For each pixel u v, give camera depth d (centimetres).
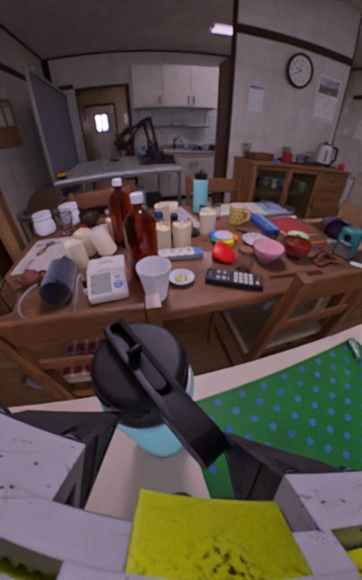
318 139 174.5
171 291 60.3
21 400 99.2
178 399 10.0
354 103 227.9
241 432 26.6
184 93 254.0
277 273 66.3
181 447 22.9
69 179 161.4
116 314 38.7
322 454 23.0
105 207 266.2
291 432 25.9
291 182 194.1
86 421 7.7
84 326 40.0
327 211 192.4
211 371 114.7
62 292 61.0
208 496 20.9
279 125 162.1
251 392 31.0
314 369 33.1
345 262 72.2
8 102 141.3
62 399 87.9
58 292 60.6
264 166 151.8
